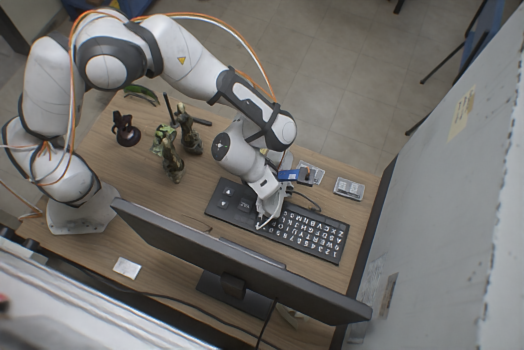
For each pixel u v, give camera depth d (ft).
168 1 8.645
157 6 8.567
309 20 8.533
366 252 3.330
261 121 2.739
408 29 8.514
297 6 8.710
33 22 7.581
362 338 2.442
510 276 1.332
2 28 7.182
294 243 3.692
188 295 3.503
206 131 4.261
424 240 2.067
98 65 2.105
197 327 5.731
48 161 2.650
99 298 1.778
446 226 1.851
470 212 1.657
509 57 1.907
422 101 7.671
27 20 7.431
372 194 3.997
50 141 2.752
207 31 8.292
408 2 8.886
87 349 0.887
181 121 3.557
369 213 3.905
